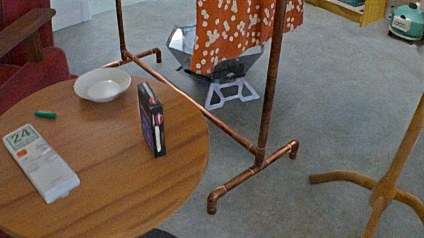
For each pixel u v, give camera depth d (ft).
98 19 7.662
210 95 5.046
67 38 6.873
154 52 5.879
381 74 6.072
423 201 3.733
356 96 5.455
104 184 1.566
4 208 1.409
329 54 6.580
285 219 3.575
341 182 3.994
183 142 1.813
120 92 2.016
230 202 3.746
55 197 1.469
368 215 3.601
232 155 4.325
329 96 5.423
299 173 4.105
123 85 2.135
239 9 2.796
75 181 1.527
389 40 7.336
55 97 2.100
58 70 3.492
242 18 2.864
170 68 5.943
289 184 3.966
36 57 3.223
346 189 3.906
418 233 3.378
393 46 7.095
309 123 4.866
